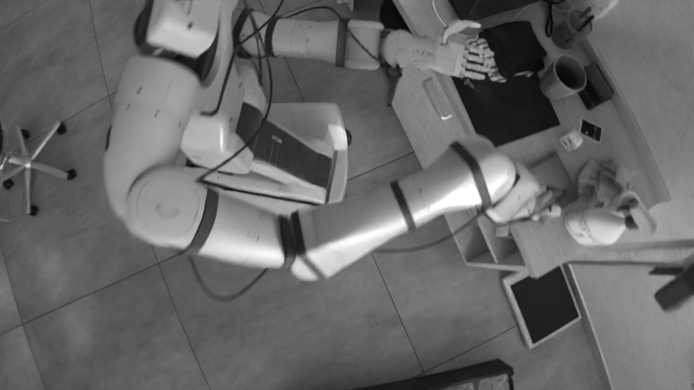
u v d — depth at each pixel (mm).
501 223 584
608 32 865
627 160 925
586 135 933
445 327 1591
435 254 1633
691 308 896
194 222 439
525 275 1560
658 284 1020
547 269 888
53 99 1744
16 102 1747
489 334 1584
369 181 1675
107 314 1599
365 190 1670
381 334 1589
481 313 1597
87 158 1698
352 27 728
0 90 1760
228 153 735
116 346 1579
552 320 1529
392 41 708
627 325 1246
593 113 943
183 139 706
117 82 1750
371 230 571
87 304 1604
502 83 949
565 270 1582
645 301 1106
